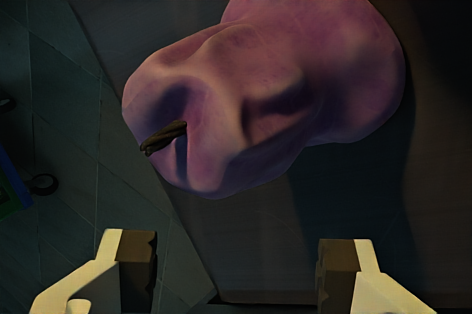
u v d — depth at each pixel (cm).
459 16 29.0
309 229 41.3
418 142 33.3
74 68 208.5
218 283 50.5
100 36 45.9
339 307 18.7
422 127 32.8
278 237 43.5
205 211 47.3
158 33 42.0
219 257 48.8
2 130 259.3
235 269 48.2
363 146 35.6
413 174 34.4
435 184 33.8
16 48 225.2
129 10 42.8
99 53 47.0
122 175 218.8
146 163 206.9
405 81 32.2
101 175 227.3
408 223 36.1
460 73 30.2
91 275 17.4
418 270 37.1
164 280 232.2
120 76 46.5
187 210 48.7
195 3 38.8
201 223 48.3
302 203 40.6
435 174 33.5
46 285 301.3
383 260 38.5
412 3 30.1
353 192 37.6
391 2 30.8
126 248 18.6
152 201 214.5
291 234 42.6
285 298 46.0
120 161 215.8
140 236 19.1
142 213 221.6
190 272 219.2
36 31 212.7
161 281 234.1
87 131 220.3
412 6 30.2
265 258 45.4
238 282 48.7
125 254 18.3
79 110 217.6
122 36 44.4
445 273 36.0
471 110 30.7
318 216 40.3
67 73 212.2
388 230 37.2
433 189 34.0
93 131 217.9
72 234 261.5
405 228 36.4
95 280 17.3
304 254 42.7
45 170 251.6
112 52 45.9
